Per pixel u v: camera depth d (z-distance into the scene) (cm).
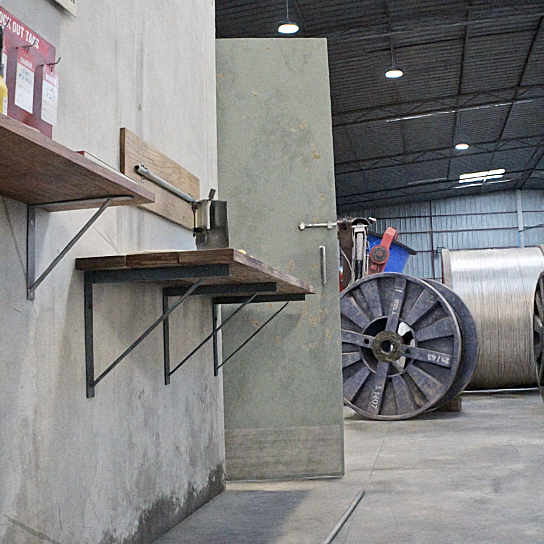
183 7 282.5
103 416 196.3
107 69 208.0
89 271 189.5
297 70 342.3
